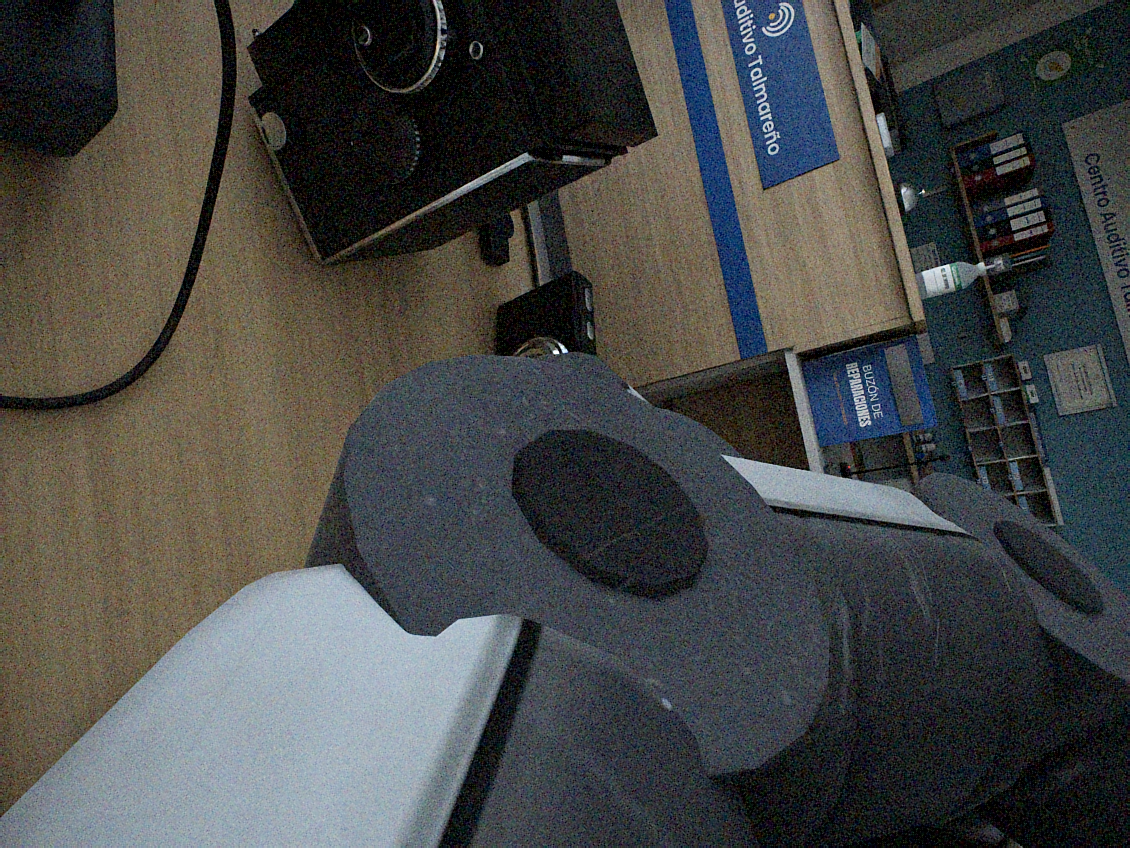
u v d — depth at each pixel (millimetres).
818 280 1680
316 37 233
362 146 228
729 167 1805
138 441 197
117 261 202
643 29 1946
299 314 258
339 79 232
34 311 180
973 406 3454
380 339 294
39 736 162
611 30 237
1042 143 3301
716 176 1822
